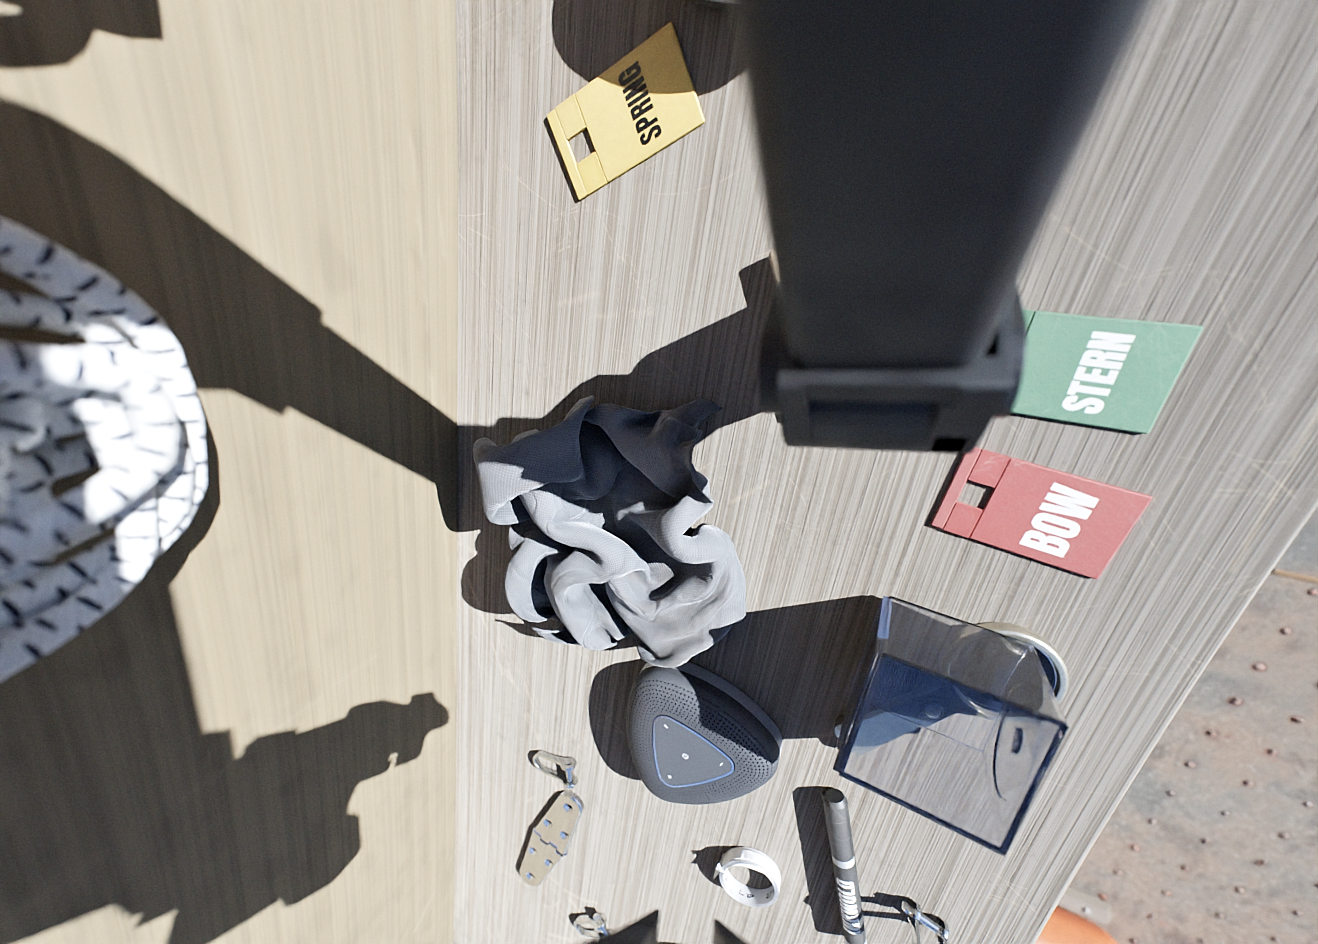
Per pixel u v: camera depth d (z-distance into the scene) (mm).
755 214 295
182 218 223
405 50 296
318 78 259
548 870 527
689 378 336
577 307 349
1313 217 226
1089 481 275
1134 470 269
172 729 272
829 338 139
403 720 440
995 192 91
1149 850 1126
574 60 305
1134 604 287
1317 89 217
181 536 252
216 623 277
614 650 423
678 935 496
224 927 335
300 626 324
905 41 73
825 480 325
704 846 451
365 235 299
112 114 200
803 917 435
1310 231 228
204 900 316
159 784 274
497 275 362
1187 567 274
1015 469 285
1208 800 1059
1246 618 951
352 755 395
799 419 175
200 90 220
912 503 311
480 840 564
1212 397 252
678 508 322
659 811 458
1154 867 1134
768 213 107
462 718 515
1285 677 958
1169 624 284
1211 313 244
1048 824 340
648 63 290
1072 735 318
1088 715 312
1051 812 337
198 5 215
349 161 281
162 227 219
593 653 431
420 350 357
